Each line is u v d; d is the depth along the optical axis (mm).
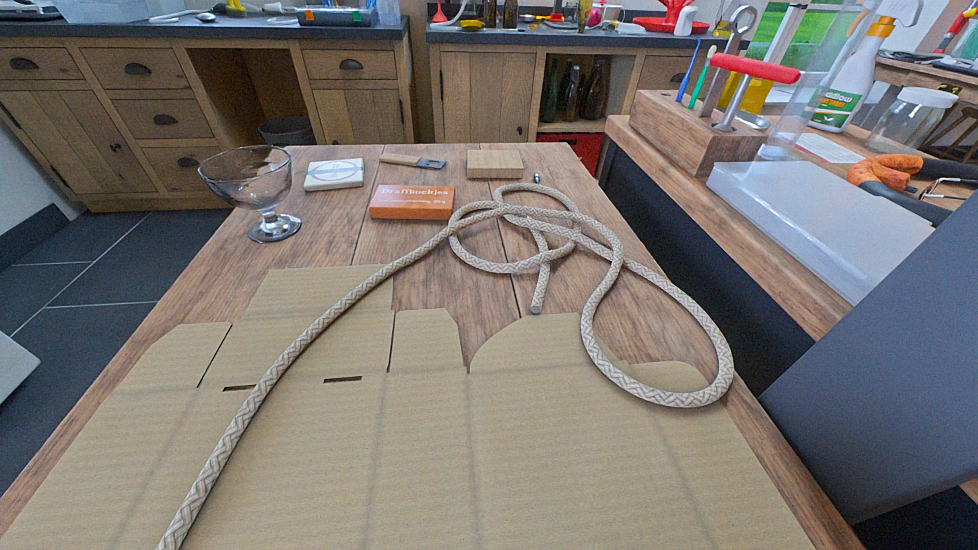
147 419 275
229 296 383
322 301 378
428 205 504
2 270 1514
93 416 275
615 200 750
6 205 1549
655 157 570
